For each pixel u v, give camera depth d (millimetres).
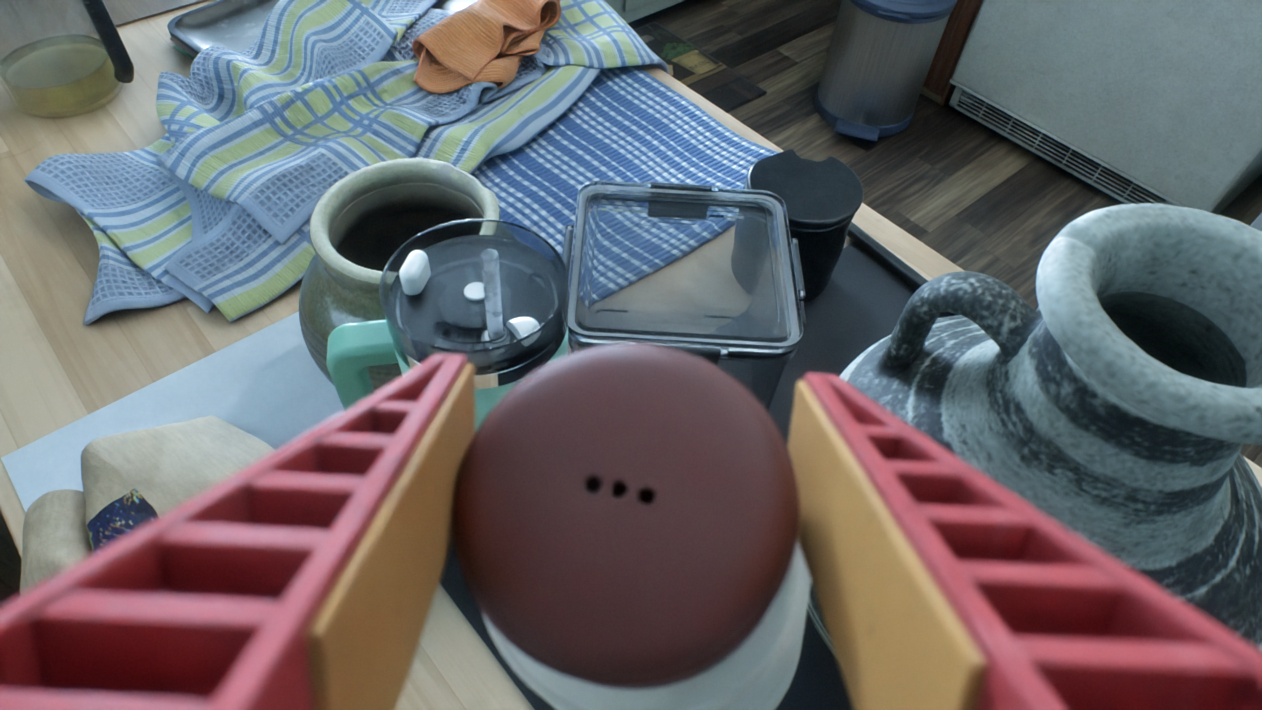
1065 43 1981
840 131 2207
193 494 439
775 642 103
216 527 59
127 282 568
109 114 710
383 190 471
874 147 2242
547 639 80
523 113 693
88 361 540
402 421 83
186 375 536
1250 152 1795
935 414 316
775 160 569
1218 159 1850
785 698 421
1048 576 59
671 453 85
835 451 82
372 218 487
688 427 86
